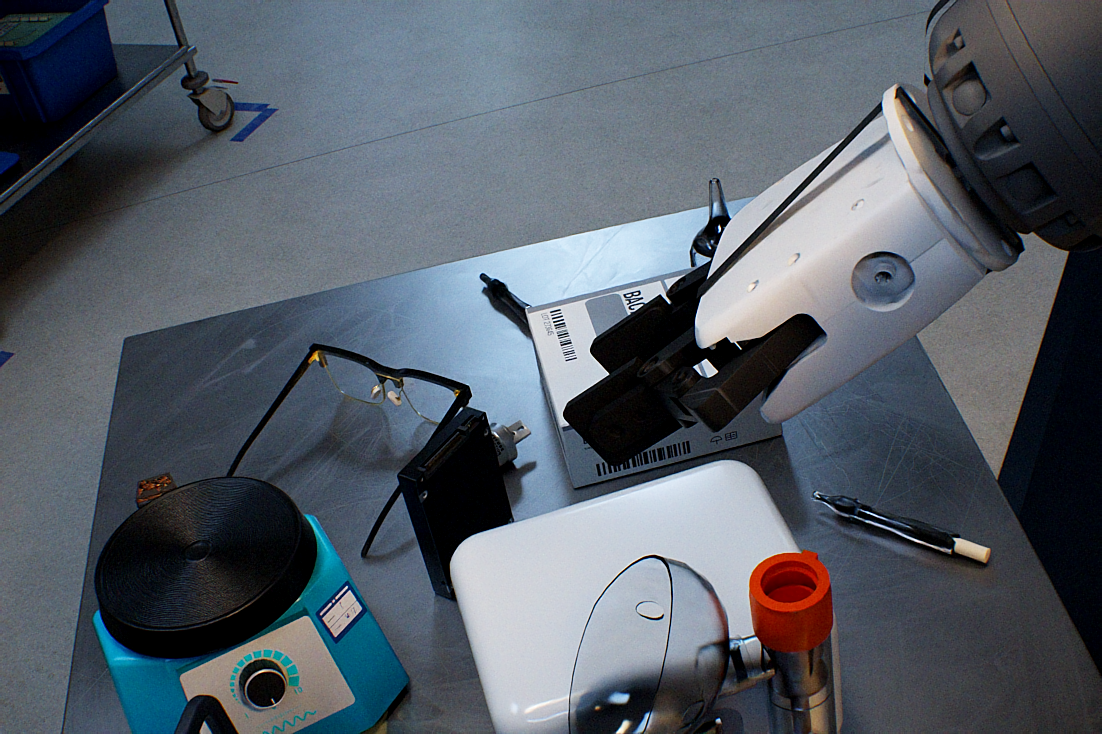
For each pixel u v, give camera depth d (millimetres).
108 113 3168
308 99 3580
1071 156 442
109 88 3284
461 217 3000
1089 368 2283
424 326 1170
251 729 817
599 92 3331
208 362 1185
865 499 932
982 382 2322
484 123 3309
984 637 826
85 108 3222
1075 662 799
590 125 3214
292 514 823
